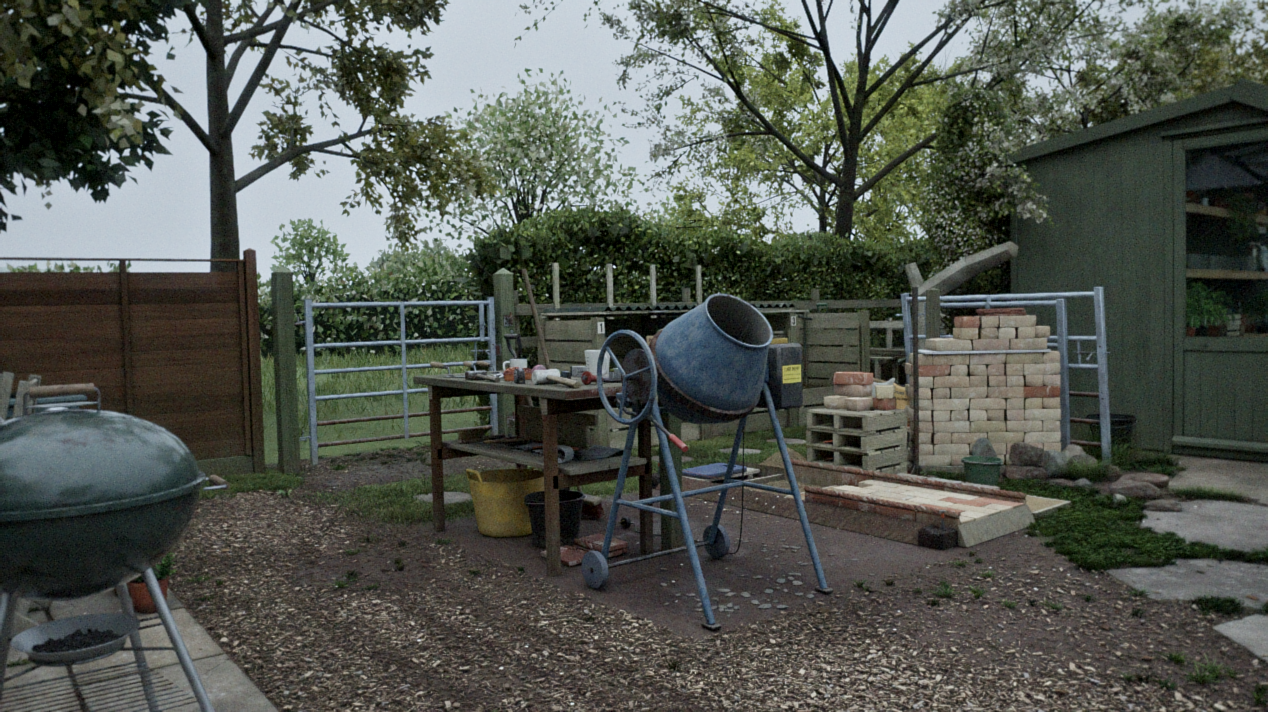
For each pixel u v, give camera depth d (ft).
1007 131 24.042
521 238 25.696
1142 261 20.806
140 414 19.219
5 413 11.899
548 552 12.322
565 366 23.709
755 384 10.995
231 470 20.380
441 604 11.260
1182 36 56.509
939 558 12.678
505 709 8.157
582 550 13.207
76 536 5.916
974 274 22.660
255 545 14.237
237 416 20.463
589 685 8.636
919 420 19.195
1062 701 7.879
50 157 23.290
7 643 6.898
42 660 6.384
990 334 18.925
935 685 8.388
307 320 20.922
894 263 36.709
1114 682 8.315
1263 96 18.424
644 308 23.212
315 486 19.371
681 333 10.921
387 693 8.575
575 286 27.092
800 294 32.746
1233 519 14.199
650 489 13.297
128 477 6.161
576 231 27.085
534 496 14.314
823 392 27.833
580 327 23.090
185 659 6.697
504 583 12.055
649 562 12.894
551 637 9.923
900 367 31.266
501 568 12.773
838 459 18.000
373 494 18.372
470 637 9.977
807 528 11.468
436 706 8.211
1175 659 8.670
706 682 8.638
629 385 10.930
